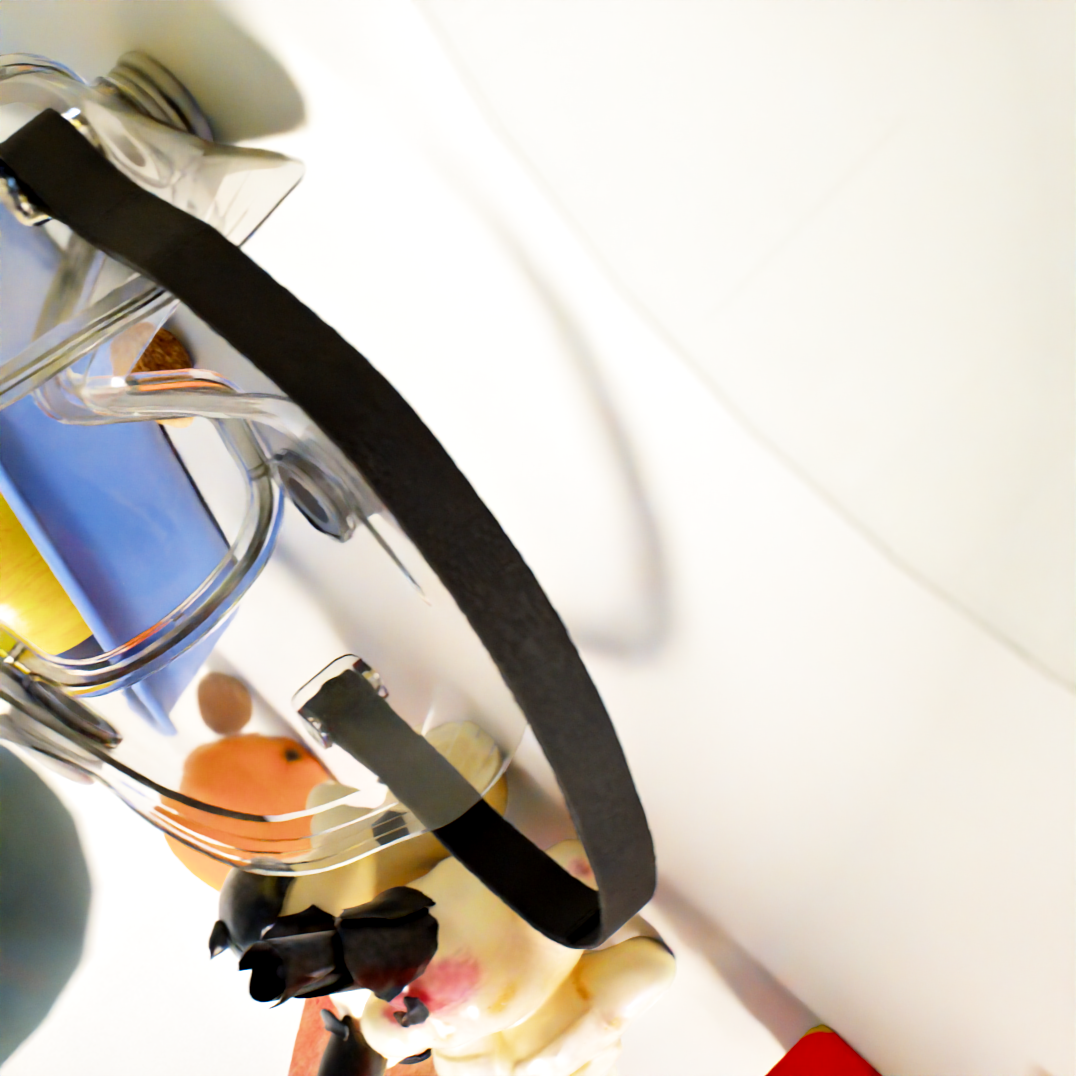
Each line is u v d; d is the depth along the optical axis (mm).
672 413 376
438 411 466
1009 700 345
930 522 328
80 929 108
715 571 406
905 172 274
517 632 367
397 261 429
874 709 390
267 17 400
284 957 556
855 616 371
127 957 1238
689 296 343
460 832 499
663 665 460
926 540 333
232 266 381
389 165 401
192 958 1273
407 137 387
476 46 344
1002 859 387
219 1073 1341
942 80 256
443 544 363
